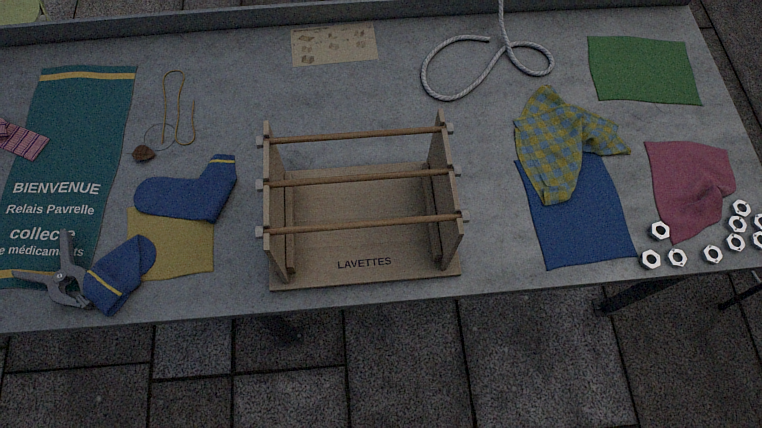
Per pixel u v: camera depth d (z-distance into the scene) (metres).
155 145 1.096
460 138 1.113
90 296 0.921
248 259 0.994
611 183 1.072
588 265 0.999
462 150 1.101
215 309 0.953
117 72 1.173
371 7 1.212
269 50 1.206
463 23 1.249
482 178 1.074
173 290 0.967
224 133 1.110
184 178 1.058
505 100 1.156
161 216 1.028
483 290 0.975
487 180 1.072
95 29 1.188
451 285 0.979
